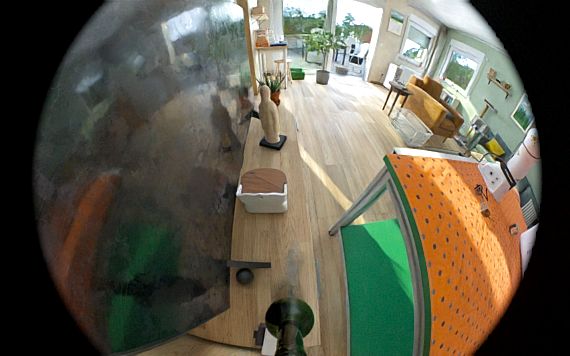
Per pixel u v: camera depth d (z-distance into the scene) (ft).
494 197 0.654
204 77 0.705
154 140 0.398
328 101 6.231
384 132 4.940
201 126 0.760
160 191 0.437
